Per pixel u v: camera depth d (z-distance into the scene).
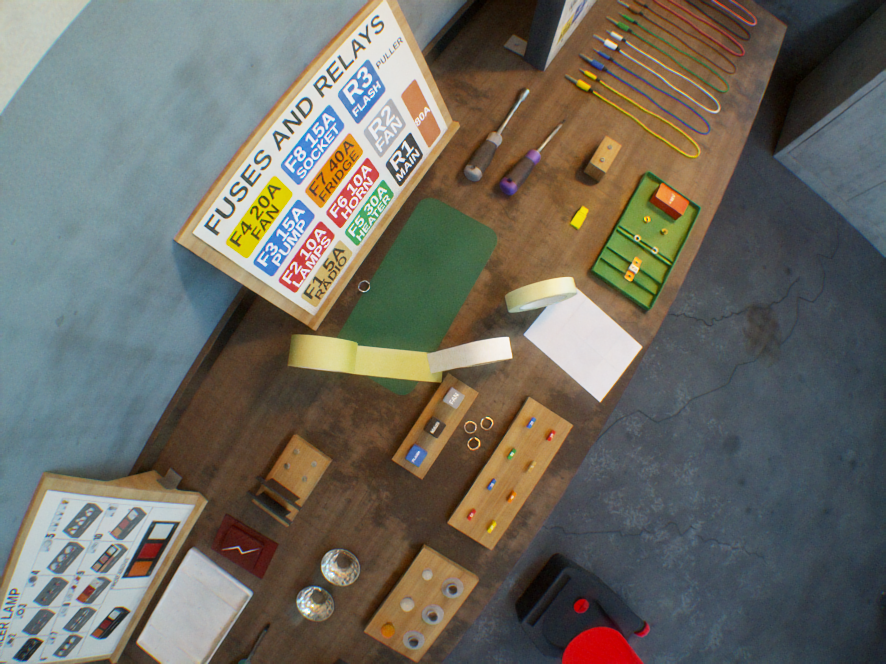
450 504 0.796
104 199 0.413
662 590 1.599
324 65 0.597
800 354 1.725
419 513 0.794
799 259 1.783
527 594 1.558
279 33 0.499
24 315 0.383
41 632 0.564
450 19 0.876
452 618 0.766
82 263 0.429
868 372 1.710
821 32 1.560
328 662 0.752
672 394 1.707
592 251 0.857
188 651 0.747
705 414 1.695
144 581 0.742
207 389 0.823
